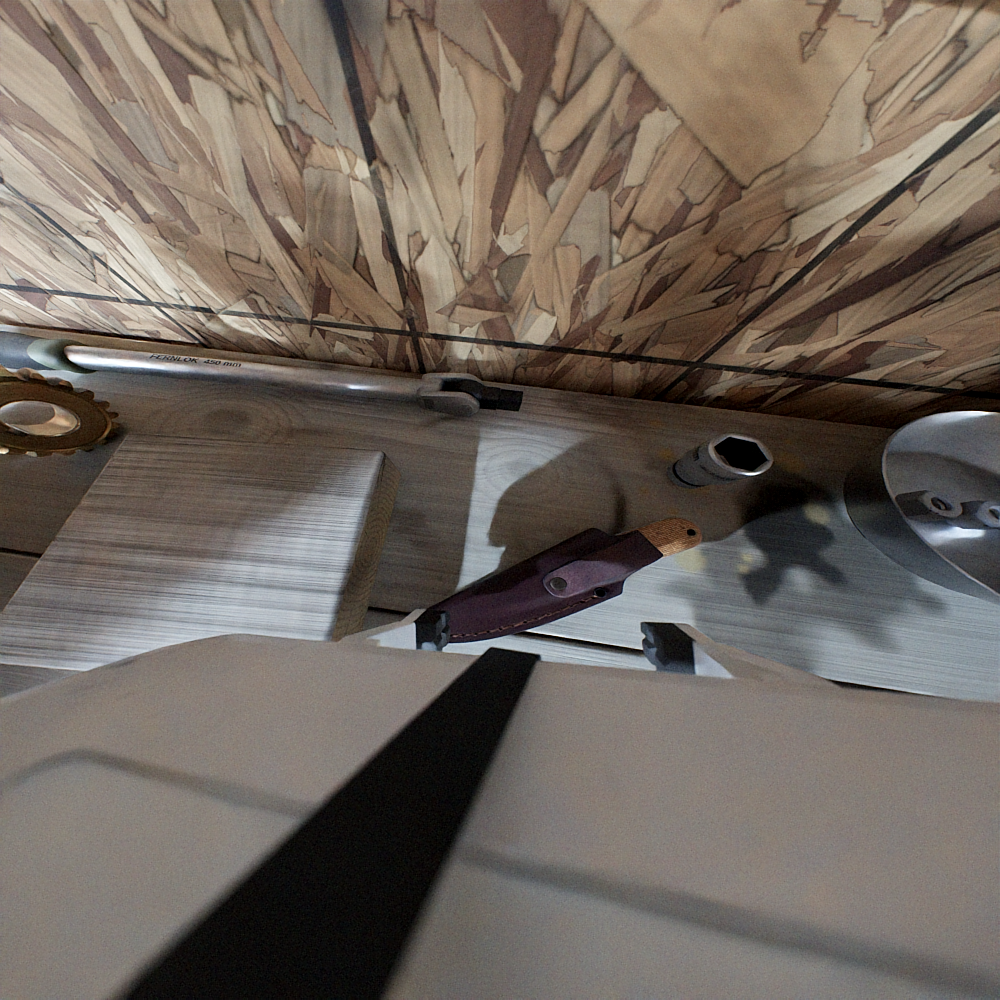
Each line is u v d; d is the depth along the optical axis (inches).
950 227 4.13
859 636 5.65
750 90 3.27
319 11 3.18
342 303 7.01
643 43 3.08
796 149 3.64
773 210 4.23
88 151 4.74
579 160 4.02
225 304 7.59
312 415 7.62
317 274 6.34
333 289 6.66
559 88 3.45
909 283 4.88
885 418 8.19
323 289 6.70
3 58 3.86
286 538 4.77
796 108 3.34
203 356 8.41
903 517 4.96
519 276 5.73
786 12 2.81
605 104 3.51
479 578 6.02
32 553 6.49
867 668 5.44
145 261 6.65
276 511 4.95
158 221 5.70
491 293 6.18
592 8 2.93
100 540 4.73
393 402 7.81
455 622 5.32
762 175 3.90
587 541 5.67
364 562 5.15
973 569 5.69
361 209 4.99
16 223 6.19
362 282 6.37
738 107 3.39
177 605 4.35
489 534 6.39
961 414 5.90
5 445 5.82
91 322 9.17
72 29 3.54
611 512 6.62
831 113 3.34
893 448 6.59
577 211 4.58
